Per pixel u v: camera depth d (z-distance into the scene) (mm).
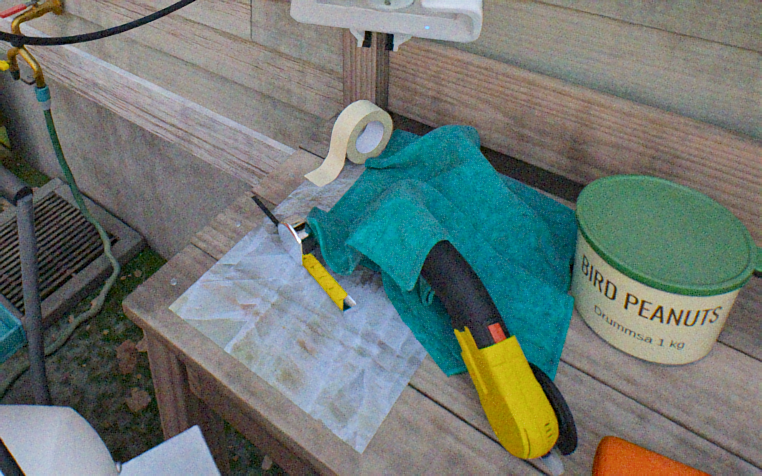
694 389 638
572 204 862
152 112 1654
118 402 1544
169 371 813
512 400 564
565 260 743
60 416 284
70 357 1657
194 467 613
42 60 1957
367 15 708
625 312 651
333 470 598
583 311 705
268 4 1268
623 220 678
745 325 693
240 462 1406
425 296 709
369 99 1037
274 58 1315
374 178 925
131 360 1634
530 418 558
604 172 861
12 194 856
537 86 878
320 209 854
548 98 874
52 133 1785
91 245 1936
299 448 623
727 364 658
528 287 734
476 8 659
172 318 752
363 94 1041
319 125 1301
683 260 629
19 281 1826
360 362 687
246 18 1318
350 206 880
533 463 593
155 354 823
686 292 602
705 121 819
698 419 614
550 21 910
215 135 1509
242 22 1329
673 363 656
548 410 564
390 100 1056
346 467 599
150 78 1634
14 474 236
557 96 864
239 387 674
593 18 872
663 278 613
